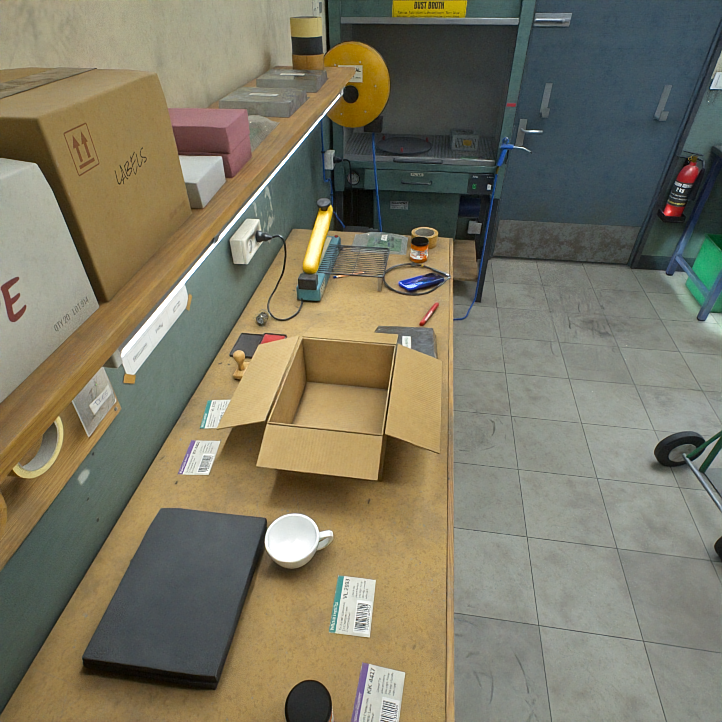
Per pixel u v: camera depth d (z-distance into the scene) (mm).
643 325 3010
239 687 771
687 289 3336
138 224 570
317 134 2407
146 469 1103
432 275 1778
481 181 2713
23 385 421
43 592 817
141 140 565
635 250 3500
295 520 951
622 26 2745
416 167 2717
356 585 895
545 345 2858
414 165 2712
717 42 2713
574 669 1551
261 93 1214
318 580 903
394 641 822
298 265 1845
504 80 2918
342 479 1079
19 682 783
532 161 3246
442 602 871
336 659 801
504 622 1661
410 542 961
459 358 2768
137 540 968
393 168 2738
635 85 2906
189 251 623
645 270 3544
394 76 3008
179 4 1070
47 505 790
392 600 874
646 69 2851
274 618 851
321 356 1262
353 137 3155
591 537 1905
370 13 2338
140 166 567
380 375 1273
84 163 471
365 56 1980
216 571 876
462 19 2281
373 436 977
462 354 2796
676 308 3155
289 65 1872
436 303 1607
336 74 1582
